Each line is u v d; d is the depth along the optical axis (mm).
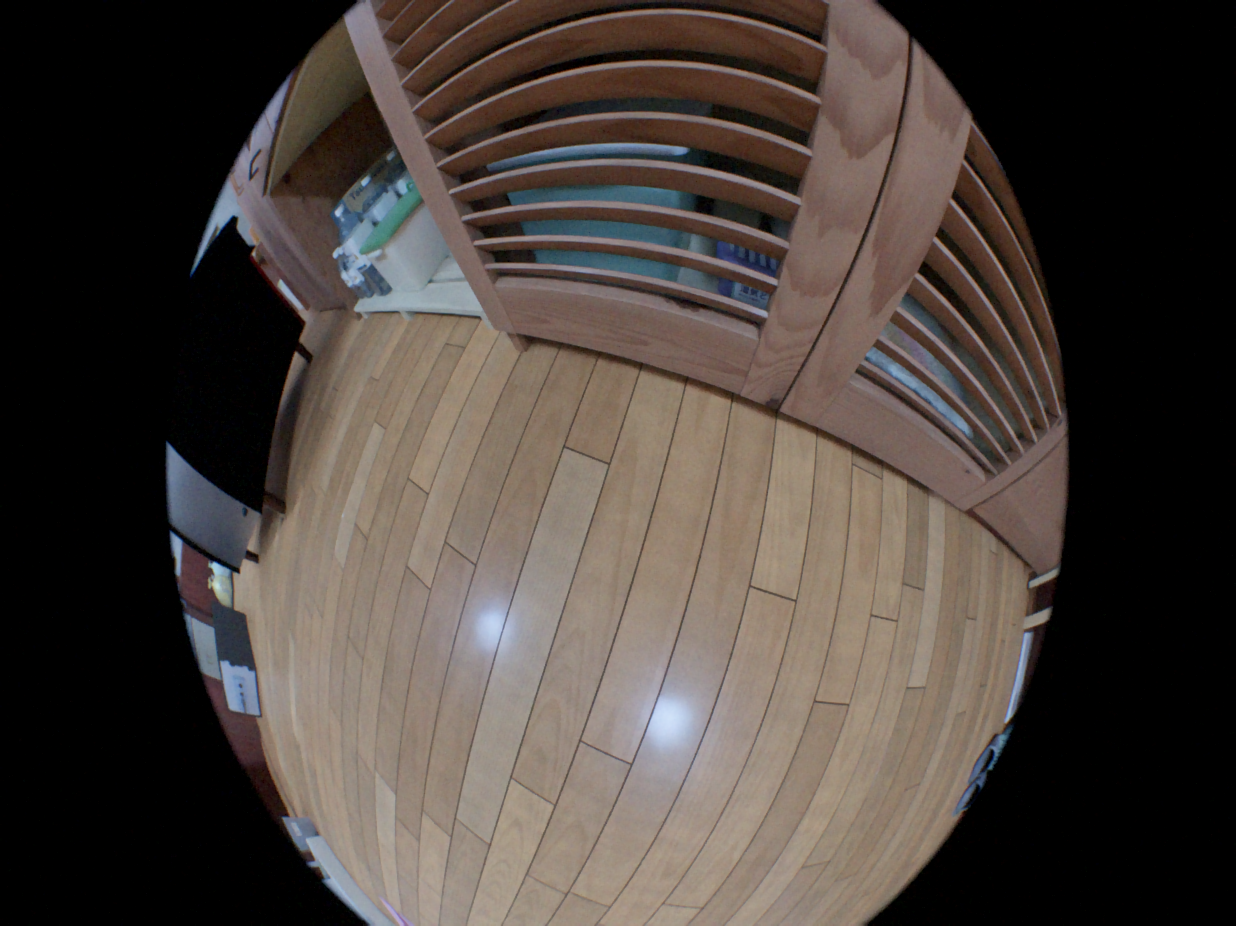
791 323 203
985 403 96
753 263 258
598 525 376
